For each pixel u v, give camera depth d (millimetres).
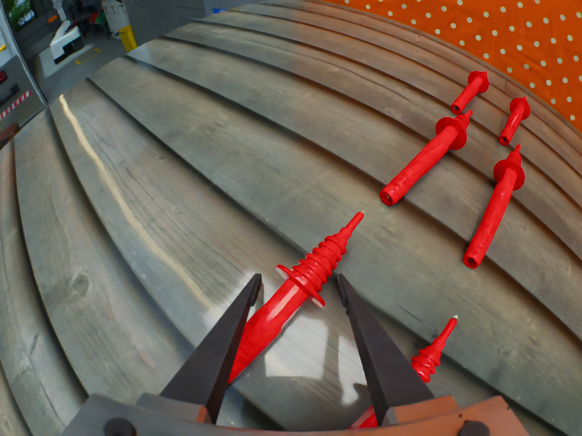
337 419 119
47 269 162
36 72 2688
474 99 298
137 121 259
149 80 313
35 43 3404
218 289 163
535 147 252
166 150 231
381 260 173
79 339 135
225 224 188
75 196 203
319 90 282
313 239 182
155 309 153
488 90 322
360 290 163
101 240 179
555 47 253
